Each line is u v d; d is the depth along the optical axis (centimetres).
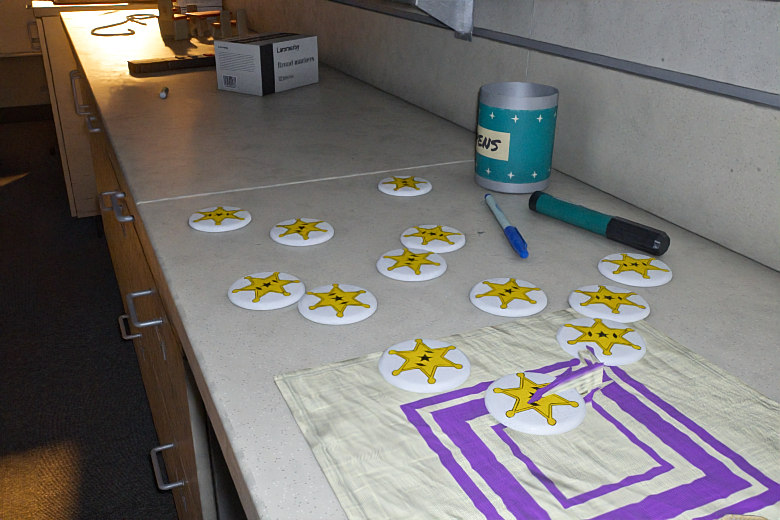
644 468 36.7
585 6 73.7
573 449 38.0
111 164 147.4
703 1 60.5
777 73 55.4
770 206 57.9
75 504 152.8
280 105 111.7
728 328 50.0
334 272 57.5
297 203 71.9
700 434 39.2
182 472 108.3
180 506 125.6
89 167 271.9
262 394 42.3
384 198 73.5
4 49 424.5
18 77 440.0
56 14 248.1
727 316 51.5
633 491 35.1
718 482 35.8
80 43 169.0
